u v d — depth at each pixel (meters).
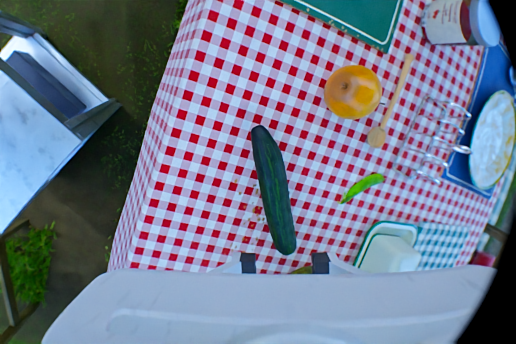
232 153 0.376
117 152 1.082
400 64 0.394
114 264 0.481
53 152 0.415
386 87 0.398
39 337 1.212
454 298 0.090
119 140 1.073
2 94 0.381
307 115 0.384
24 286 1.133
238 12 0.334
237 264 0.166
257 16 0.340
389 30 0.372
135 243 0.381
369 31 0.367
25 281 1.134
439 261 0.517
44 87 0.753
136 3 0.971
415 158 0.441
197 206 0.384
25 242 1.078
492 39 0.296
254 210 0.402
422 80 0.408
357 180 0.426
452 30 0.332
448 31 0.338
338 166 0.413
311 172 0.406
